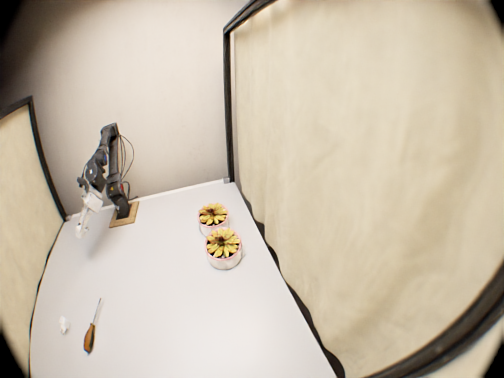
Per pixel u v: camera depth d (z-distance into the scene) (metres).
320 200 0.337
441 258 0.115
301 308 1.180
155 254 0.577
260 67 0.478
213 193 0.888
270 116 0.463
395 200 0.171
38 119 0.456
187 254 0.594
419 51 0.097
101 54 0.561
